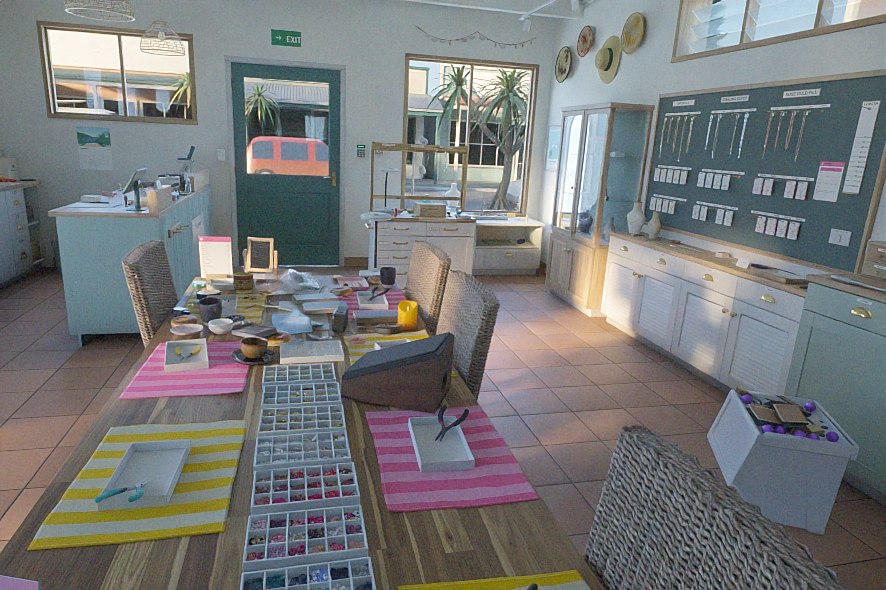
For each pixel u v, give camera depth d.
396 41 6.149
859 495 2.589
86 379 3.366
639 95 4.935
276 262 2.840
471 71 6.466
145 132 5.819
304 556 0.966
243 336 2.001
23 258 5.332
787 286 3.090
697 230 4.205
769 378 3.220
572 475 2.631
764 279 3.242
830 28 3.146
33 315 4.430
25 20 5.344
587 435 3.007
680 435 3.057
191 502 1.122
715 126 4.011
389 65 6.196
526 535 1.078
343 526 1.052
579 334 4.640
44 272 5.713
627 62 5.107
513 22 6.381
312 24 5.916
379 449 1.347
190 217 4.865
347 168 6.377
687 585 0.827
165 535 1.027
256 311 2.330
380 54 6.145
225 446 1.324
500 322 4.855
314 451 1.289
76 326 3.812
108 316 3.842
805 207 3.308
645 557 0.913
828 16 3.321
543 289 6.049
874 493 2.559
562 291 5.541
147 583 0.919
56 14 5.388
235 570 0.956
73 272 3.721
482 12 6.276
